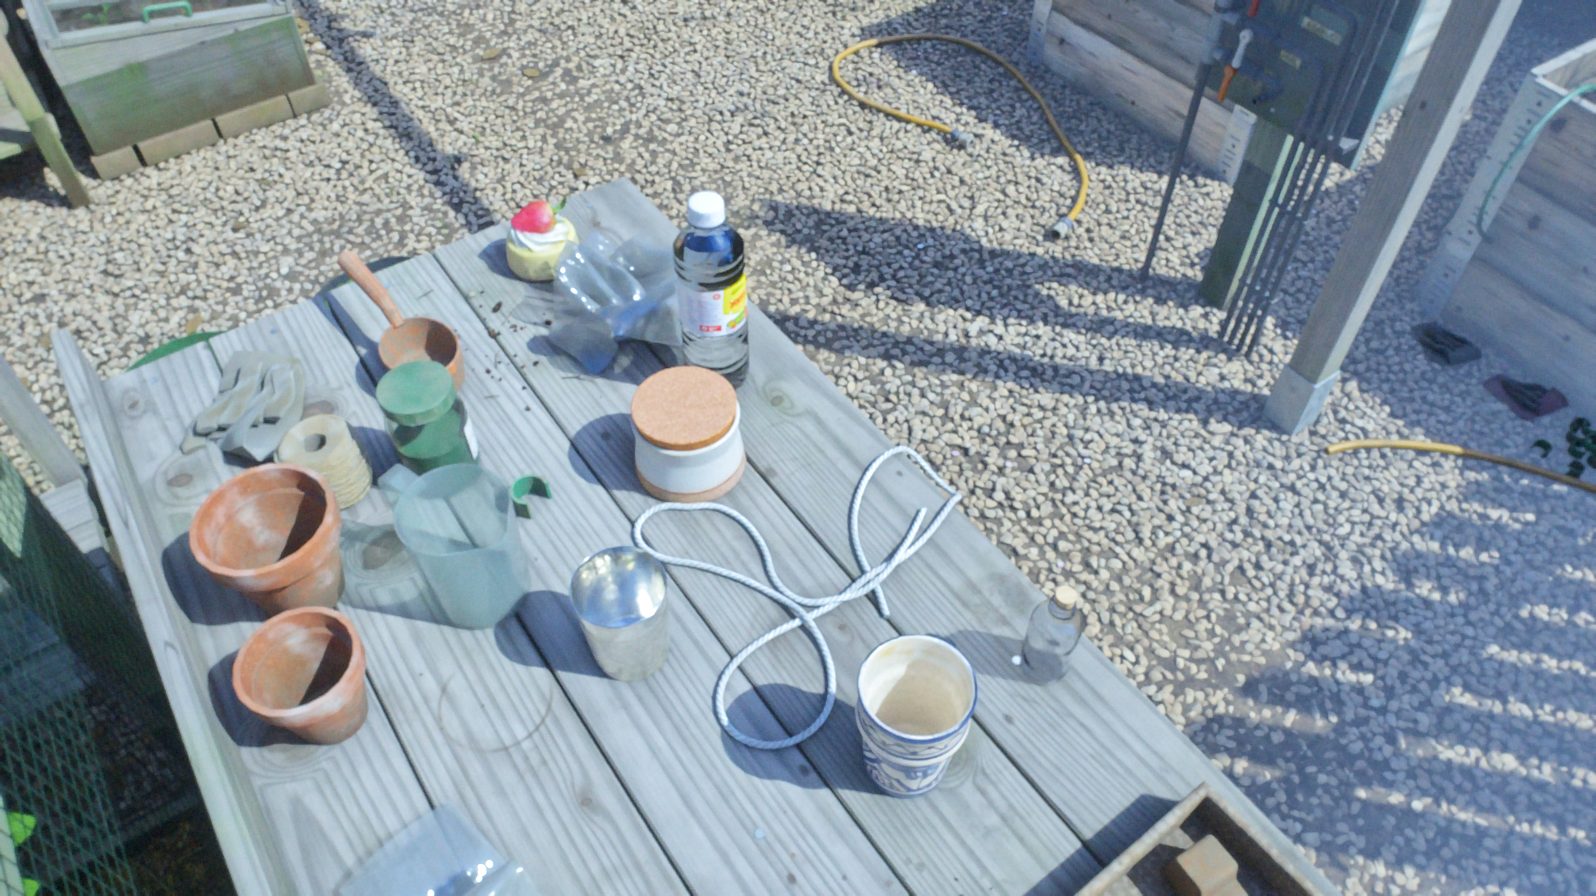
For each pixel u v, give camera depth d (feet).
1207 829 2.547
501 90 9.949
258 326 3.712
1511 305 7.459
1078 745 2.714
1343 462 7.047
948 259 8.435
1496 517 6.745
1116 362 7.706
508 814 2.591
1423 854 5.337
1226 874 2.371
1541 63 10.511
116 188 8.959
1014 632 2.929
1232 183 9.035
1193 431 7.248
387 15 10.891
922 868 2.511
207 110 9.204
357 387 3.521
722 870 2.507
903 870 2.508
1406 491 6.887
